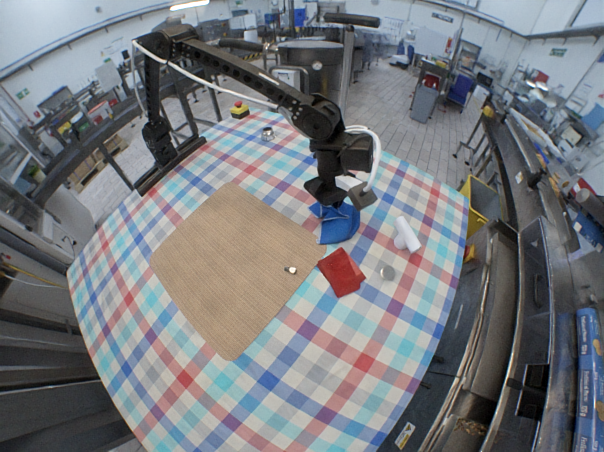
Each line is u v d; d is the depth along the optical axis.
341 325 0.389
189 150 0.705
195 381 0.304
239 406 0.283
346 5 4.632
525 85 2.229
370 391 0.301
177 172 0.664
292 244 0.494
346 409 0.282
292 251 0.484
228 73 0.288
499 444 0.154
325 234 0.505
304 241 0.498
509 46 2.529
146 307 0.389
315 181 0.433
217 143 0.750
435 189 0.601
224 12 4.650
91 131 0.760
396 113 2.449
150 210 0.565
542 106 1.607
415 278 0.438
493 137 1.170
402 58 4.237
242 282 0.440
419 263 0.459
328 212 0.521
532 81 1.828
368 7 4.342
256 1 5.175
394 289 0.427
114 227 0.528
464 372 0.313
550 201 0.390
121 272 0.436
